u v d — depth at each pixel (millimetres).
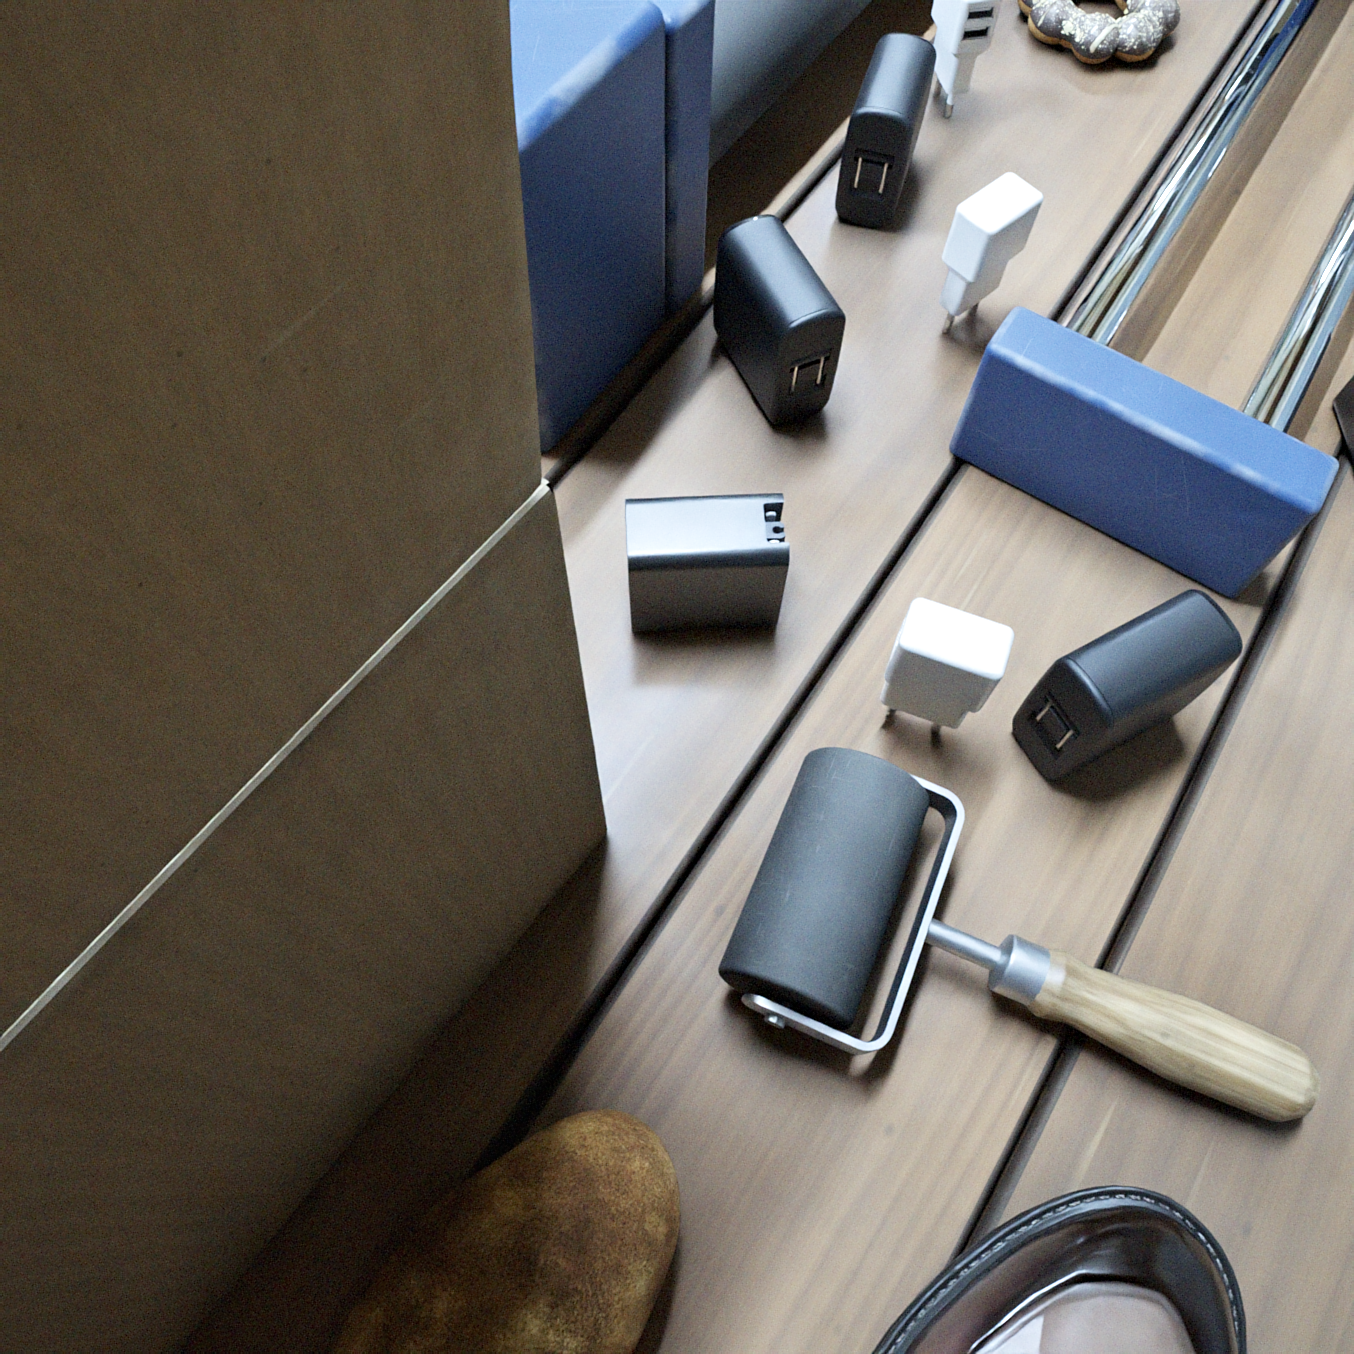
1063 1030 376
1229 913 394
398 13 100
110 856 150
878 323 515
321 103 99
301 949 228
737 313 465
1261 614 450
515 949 386
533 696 256
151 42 81
